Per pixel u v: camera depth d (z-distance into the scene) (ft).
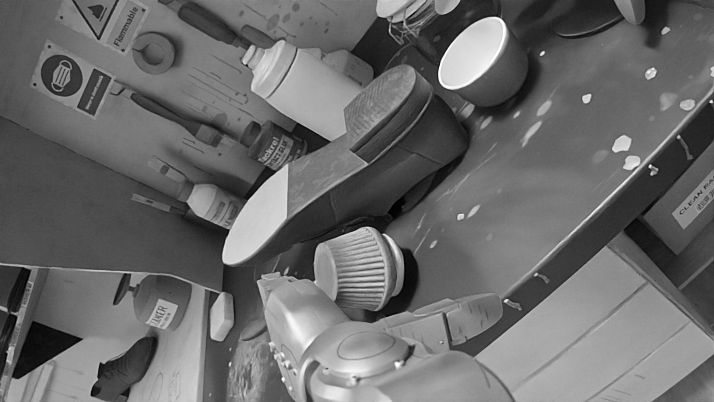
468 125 1.394
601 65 1.045
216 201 2.316
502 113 1.285
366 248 1.214
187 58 2.417
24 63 2.204
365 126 1.240
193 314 2.890
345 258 1.186
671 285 2.301
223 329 2.221
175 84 2.492
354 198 1.374
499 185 1.176
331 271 1.201
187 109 2.597
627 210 0.916
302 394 0.694
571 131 1.047
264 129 2.365
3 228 1.867
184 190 2.265
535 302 1.046
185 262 2.575
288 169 1.532
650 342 1.633
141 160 2.731
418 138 1.266
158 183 2.853
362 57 2.397
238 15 2.334
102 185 2.564
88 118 2.492
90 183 2.505
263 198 1.587
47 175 2.305
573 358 1.544
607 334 1.495
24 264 1.826
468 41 1.316
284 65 1.451
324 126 1.595
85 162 2.601
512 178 1.147
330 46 2.538
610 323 1.451
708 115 0.798
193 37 2.354
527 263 0.997
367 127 1.228
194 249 2.709
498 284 1.039
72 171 2.468
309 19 2.422
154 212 2.711
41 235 2.006
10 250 1.818
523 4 1.419
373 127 1.208
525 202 1.078
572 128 1.048
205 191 2.306
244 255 1.482
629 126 0.914
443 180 1.379
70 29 2.167
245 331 1.986
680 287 2.560
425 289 1.235
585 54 1.105
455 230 1.241
